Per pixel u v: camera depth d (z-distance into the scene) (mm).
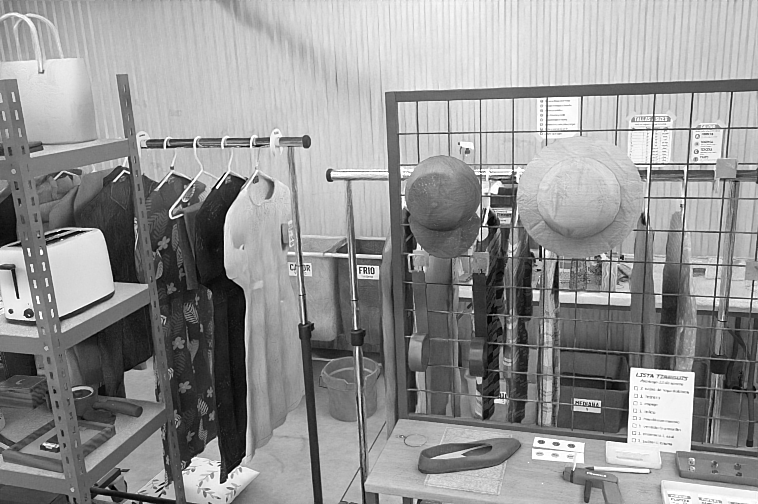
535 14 3702
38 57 1765
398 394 1846
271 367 2358
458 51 3868
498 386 2279
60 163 1631
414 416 1853
